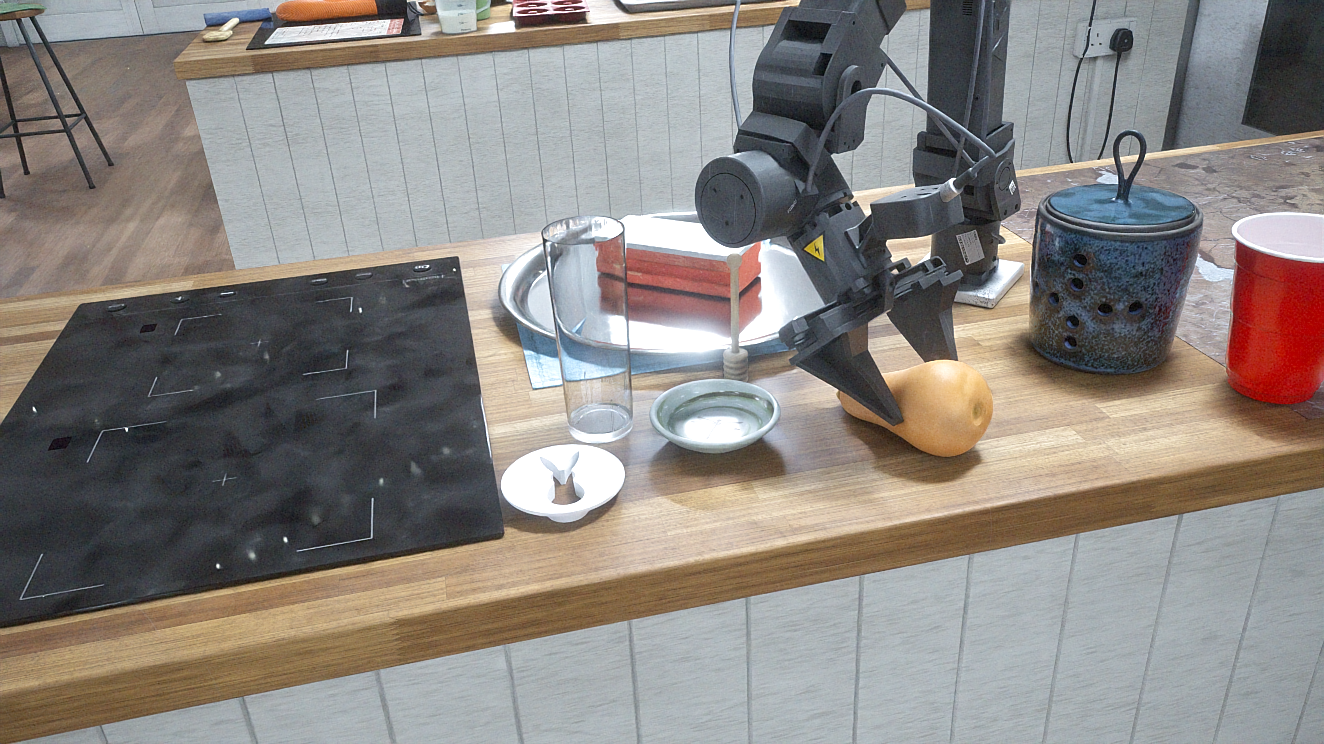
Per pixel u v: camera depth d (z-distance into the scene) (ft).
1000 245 3.564
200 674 1.997
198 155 16.605
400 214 8.199
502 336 3.137
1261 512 2.510
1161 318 2.642
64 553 2.265
